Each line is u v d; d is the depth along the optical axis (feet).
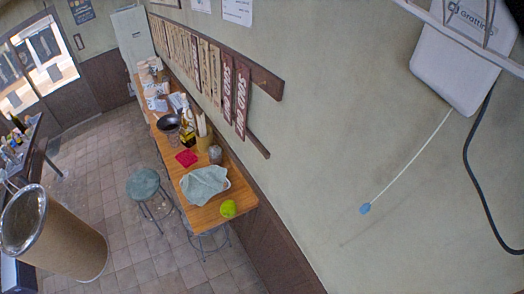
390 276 1.009
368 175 1.036
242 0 1.307
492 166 0.286
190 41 2.693
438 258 0.619
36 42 5.634
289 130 1.675
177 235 6.005
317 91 1.172
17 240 2.944
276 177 2.258
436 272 0.631
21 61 5.782
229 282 5.125
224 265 5.405
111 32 7.120
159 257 5.639
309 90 1.237
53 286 5.061
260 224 3.424
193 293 5.013
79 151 8.602
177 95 4.611
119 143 8.568
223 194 3.205
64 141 9.253
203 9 1.961
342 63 0.880
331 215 1.537
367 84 0.798
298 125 1.529
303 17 0.932
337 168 1.293
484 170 0.328
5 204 7.173
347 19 0.687
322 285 2.012
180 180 3.255
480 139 0.321
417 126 0.618
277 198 2.437
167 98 4.668
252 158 2.689
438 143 0.534
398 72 0.597
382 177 0.933
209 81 2.714
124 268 5.475
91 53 7.418
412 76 0.539
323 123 1.255
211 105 3.361
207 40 2.216
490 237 0.309
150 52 6.216
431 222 0.656
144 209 6.583
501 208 0.254
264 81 1.594
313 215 1.806
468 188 0.421
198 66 2.782
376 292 1.171
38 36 5.492
